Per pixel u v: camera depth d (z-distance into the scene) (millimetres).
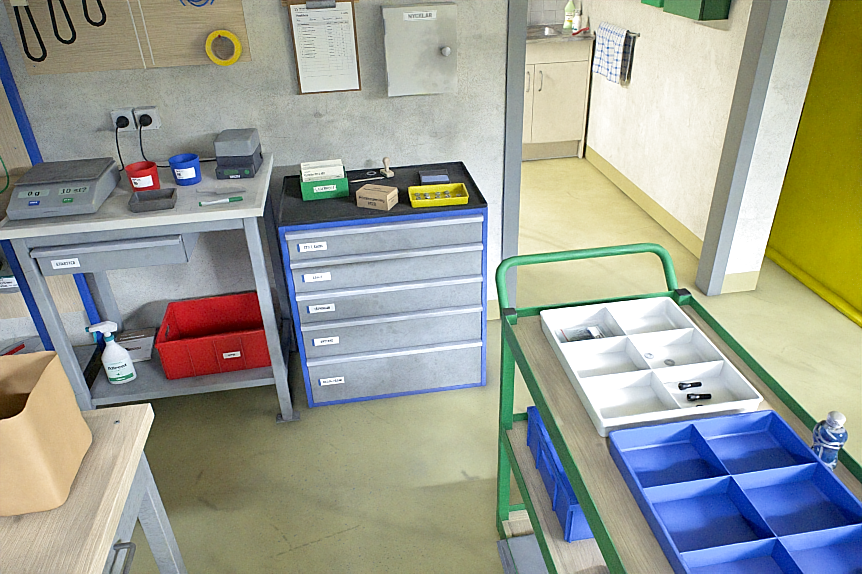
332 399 2517
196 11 2178
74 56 2191
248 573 1888
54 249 1973
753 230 2999
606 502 1003
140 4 2142
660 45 3645
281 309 2736
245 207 1992
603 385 1223
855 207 2902
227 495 2149
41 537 981
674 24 3472
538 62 4527
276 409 2520
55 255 1972
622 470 1037
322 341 2373
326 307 2302
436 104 2476
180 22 2188
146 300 2707
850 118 2876
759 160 2816
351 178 2479
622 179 4332
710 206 3026
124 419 1211
